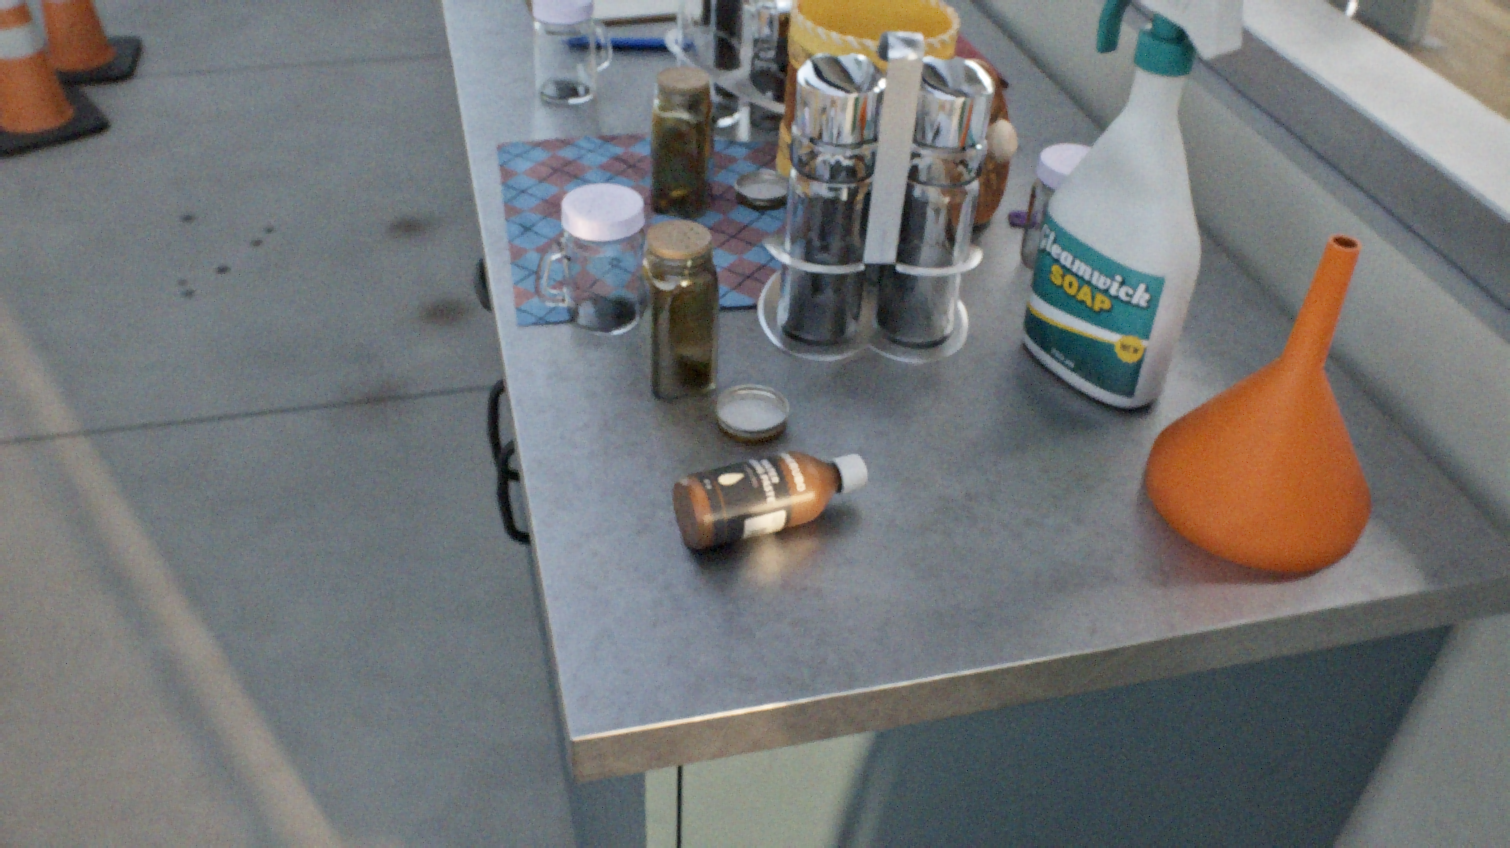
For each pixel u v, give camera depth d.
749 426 0.788
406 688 1.795
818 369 0.840
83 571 1.940
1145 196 0.745
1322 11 1.040
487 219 0.972
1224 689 0.767
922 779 0.747
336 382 2.331
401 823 1.626
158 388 2.297
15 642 1.825
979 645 0.659
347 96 3.258
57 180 2.870
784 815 0.736
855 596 0.683
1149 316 0.771
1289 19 1.022
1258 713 0.793
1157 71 0.713
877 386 0.828
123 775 1.660
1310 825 0.902
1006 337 0.877
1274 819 0.883
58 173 2.895
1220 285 0.942
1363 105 0.897
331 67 3.392
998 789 0.773
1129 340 0.785
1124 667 0.676
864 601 0.680
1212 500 0.713
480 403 2.301
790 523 0.707
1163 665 0.683
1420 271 0.823
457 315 2.513
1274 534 0.700
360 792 1.659
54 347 2.380
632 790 0.758
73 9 3.213
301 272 2.611
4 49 2.902
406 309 2.522
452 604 1.922
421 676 1.812
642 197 1.003
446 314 2.514
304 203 2.829
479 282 1.105
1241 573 0.707
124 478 2.107
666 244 0.756
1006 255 0.962
